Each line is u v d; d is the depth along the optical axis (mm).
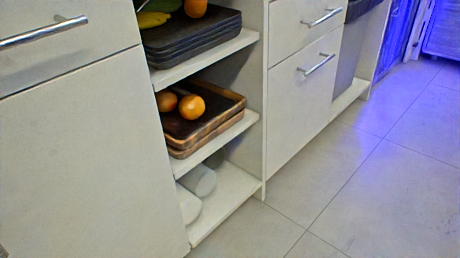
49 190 513
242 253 996
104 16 470
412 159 1278
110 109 538
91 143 537
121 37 503
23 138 452
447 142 1345
